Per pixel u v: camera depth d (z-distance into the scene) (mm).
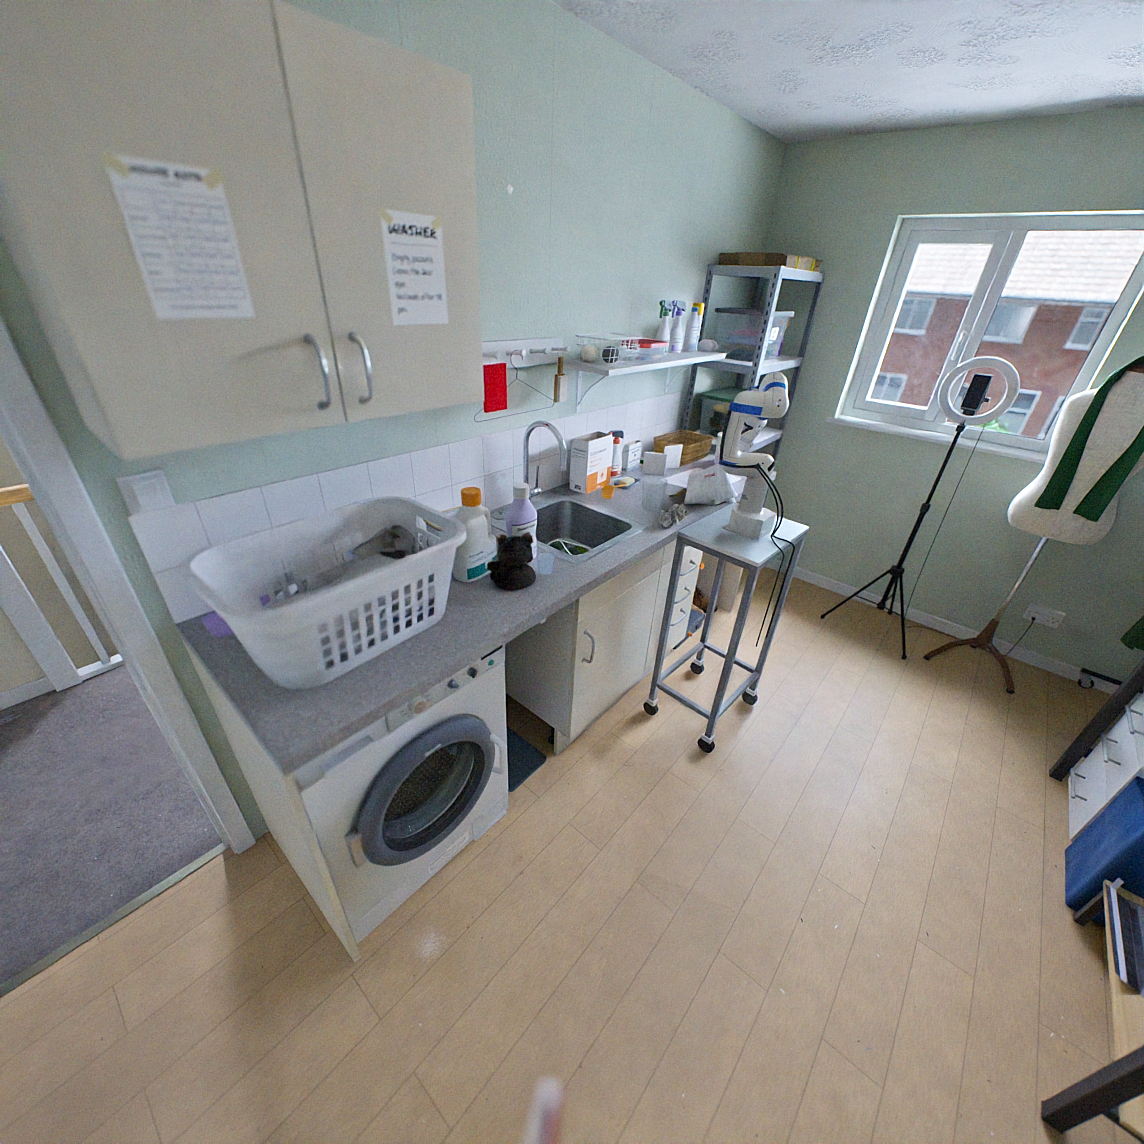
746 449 1978
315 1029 1277
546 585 1498
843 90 1890
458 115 1037
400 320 1105
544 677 1897
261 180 837
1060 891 1667
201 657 1155
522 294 1694
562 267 1782
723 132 2184
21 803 1761
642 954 1456
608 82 1638
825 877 1673
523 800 1869
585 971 1414
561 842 1736
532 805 1853
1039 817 1906
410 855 1382
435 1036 1277
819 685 2494
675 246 2226
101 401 789
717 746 2132
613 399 2298
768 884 1645
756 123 2323
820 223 2632
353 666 1142
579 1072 1231
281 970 1381
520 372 1815
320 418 1054
